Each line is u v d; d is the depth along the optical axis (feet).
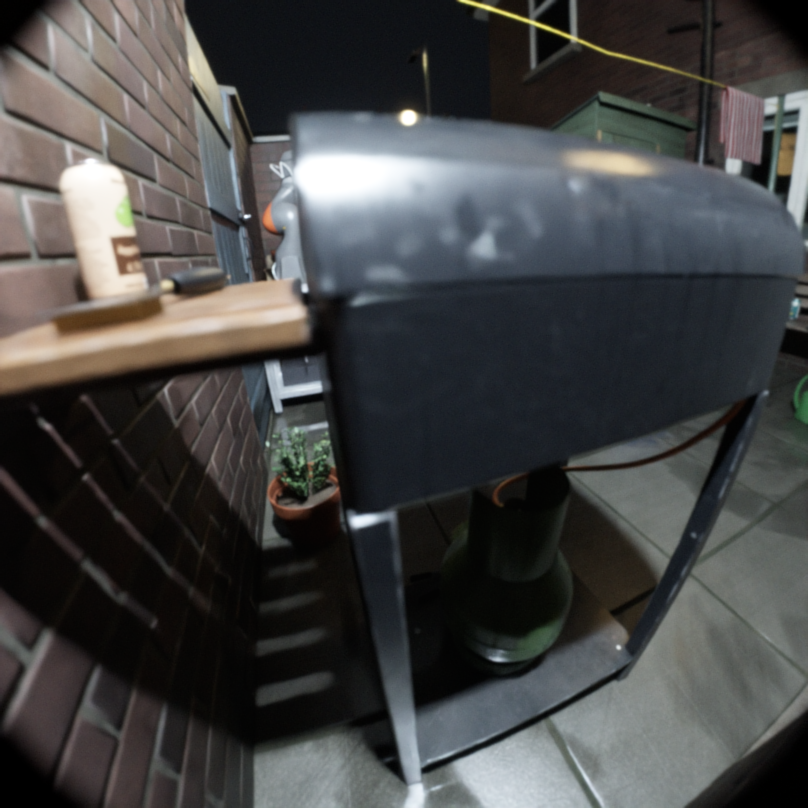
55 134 0.983
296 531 3.298
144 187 1.777
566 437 0.804
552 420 0.767
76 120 1.097
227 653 1.890
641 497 3.765
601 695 1.962
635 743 1.652
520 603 1.597
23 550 0.715
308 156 0.514
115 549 1.125
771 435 4.610
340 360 0.579
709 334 0.856
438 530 3.610
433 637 2.186
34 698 0.596
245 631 2.307
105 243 0.965
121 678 0.937
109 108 1.357
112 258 0.992
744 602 2.347
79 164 0.860
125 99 1.524
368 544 0.737
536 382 0.711
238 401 3.655
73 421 1.024
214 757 1.315
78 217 0.904
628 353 0.770
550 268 0.625
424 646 2.129
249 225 6.379
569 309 0.669
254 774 1.649
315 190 0.502
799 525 2.938
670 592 1.599
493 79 16.197
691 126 7.822
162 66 2.053
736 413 1.182
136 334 0.481
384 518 0.723
